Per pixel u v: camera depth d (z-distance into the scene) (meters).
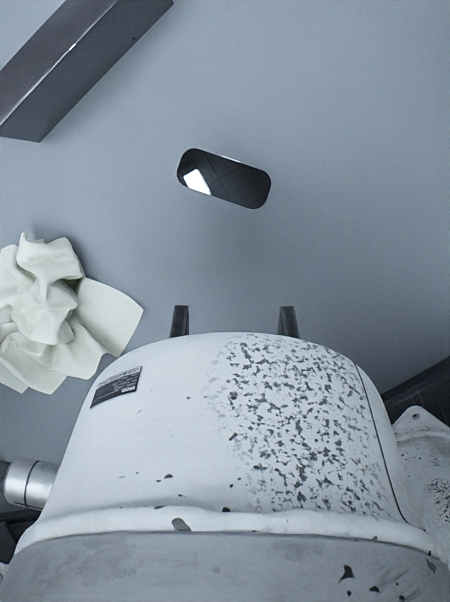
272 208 0.345
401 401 0.262
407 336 0.307
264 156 0.351
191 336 0.097
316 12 0.354
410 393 0.264
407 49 0.333
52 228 0.384
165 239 0.361
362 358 0.314
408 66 0.332
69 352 0.341
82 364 0.331
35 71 0.311
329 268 0.329
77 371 0.330
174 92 0.373
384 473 0.059
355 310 0.320
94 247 0.373
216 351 0.088
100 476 0.064
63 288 0.343
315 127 0.344
